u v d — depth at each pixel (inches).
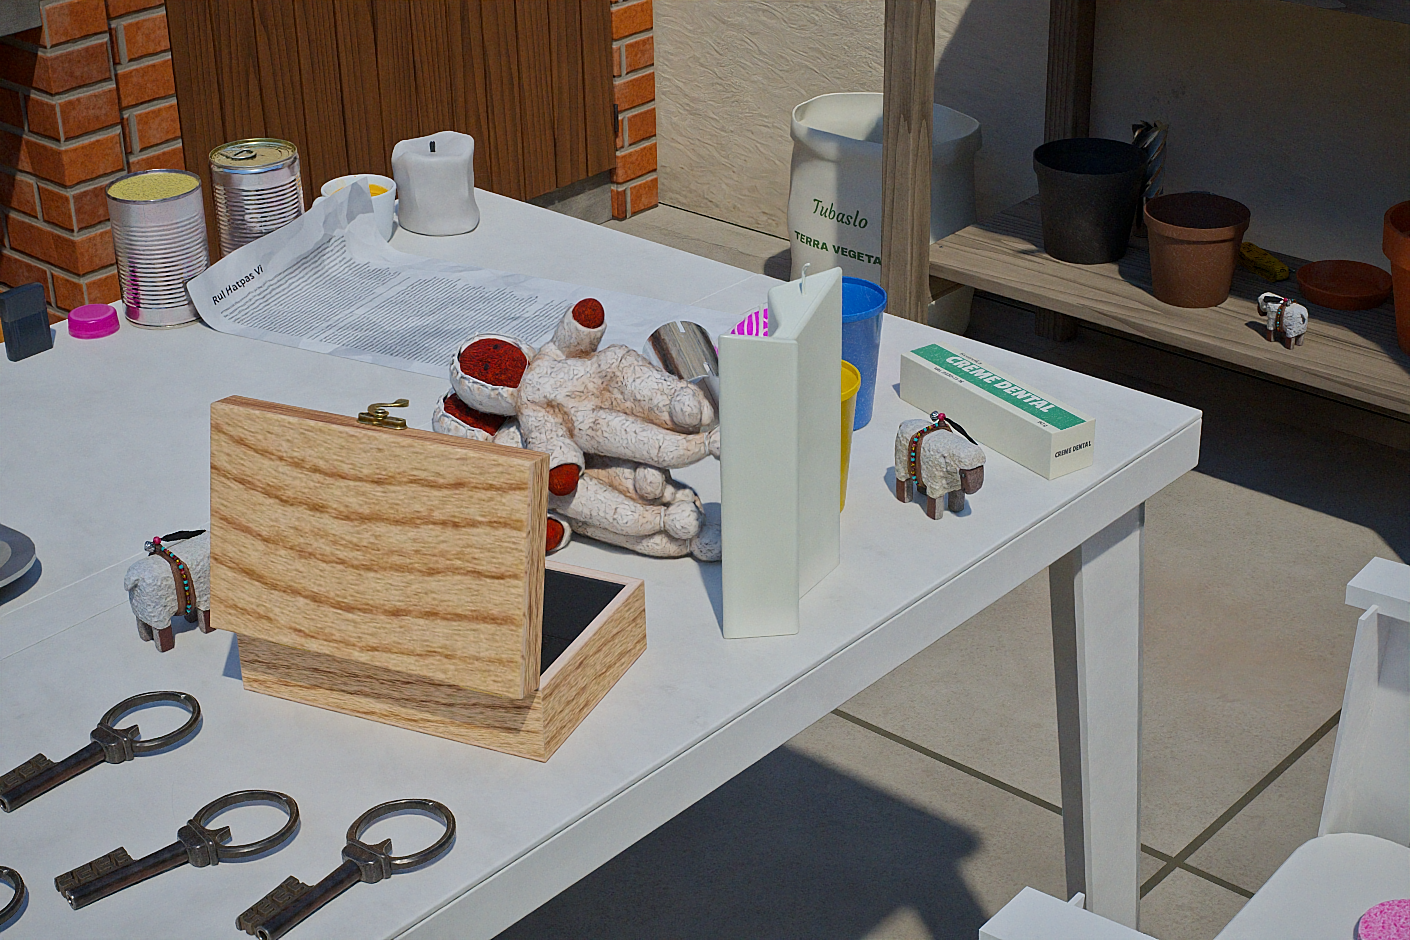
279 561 49.14
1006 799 95.57
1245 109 127.35
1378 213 124.06
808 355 52.73
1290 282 121.34
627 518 56.36
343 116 136.67
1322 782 96.15
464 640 47.66
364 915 44.55
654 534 56.72
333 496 48.16
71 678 52.67
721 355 50.36
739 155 154.92
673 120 157.96
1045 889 90.01
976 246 126.90
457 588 47.43
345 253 75.55
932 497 58.53
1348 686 60.44
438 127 142.56
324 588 48.82
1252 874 90.56
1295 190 127.04
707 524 56.94
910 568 56.58
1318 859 62.30
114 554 58.03
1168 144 131.60
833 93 139.58
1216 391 131.47
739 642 53.56
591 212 156.82
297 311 72.22
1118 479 61.69
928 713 101.63
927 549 57.44
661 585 56.06
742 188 155.83
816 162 134.40
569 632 50.56
